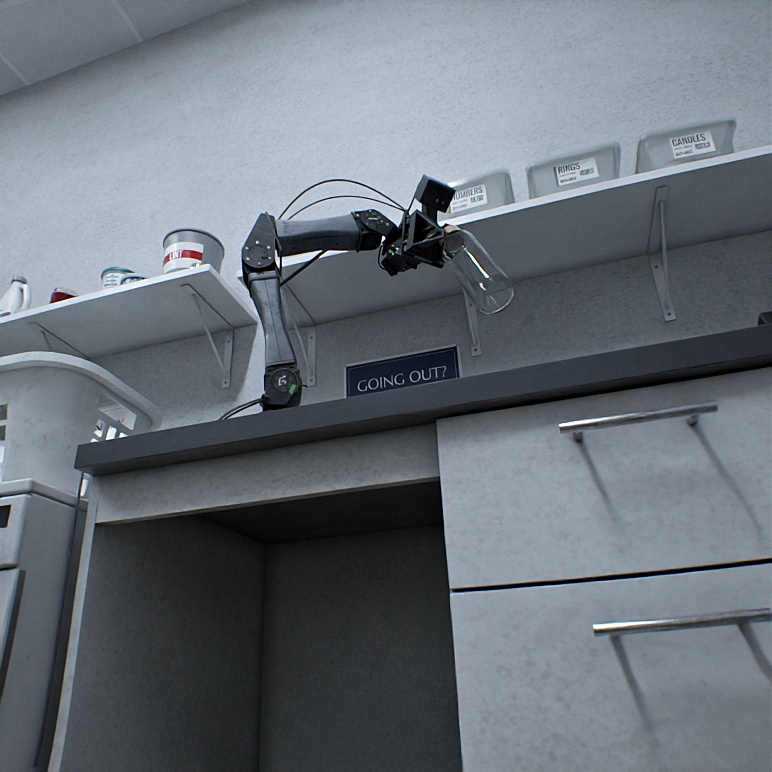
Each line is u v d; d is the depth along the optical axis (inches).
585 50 69.28
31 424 40.77
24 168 94.56
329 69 81.27
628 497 26.82
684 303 54.15
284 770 48.25
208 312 65.10
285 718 49.83
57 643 33.51
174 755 39.13
